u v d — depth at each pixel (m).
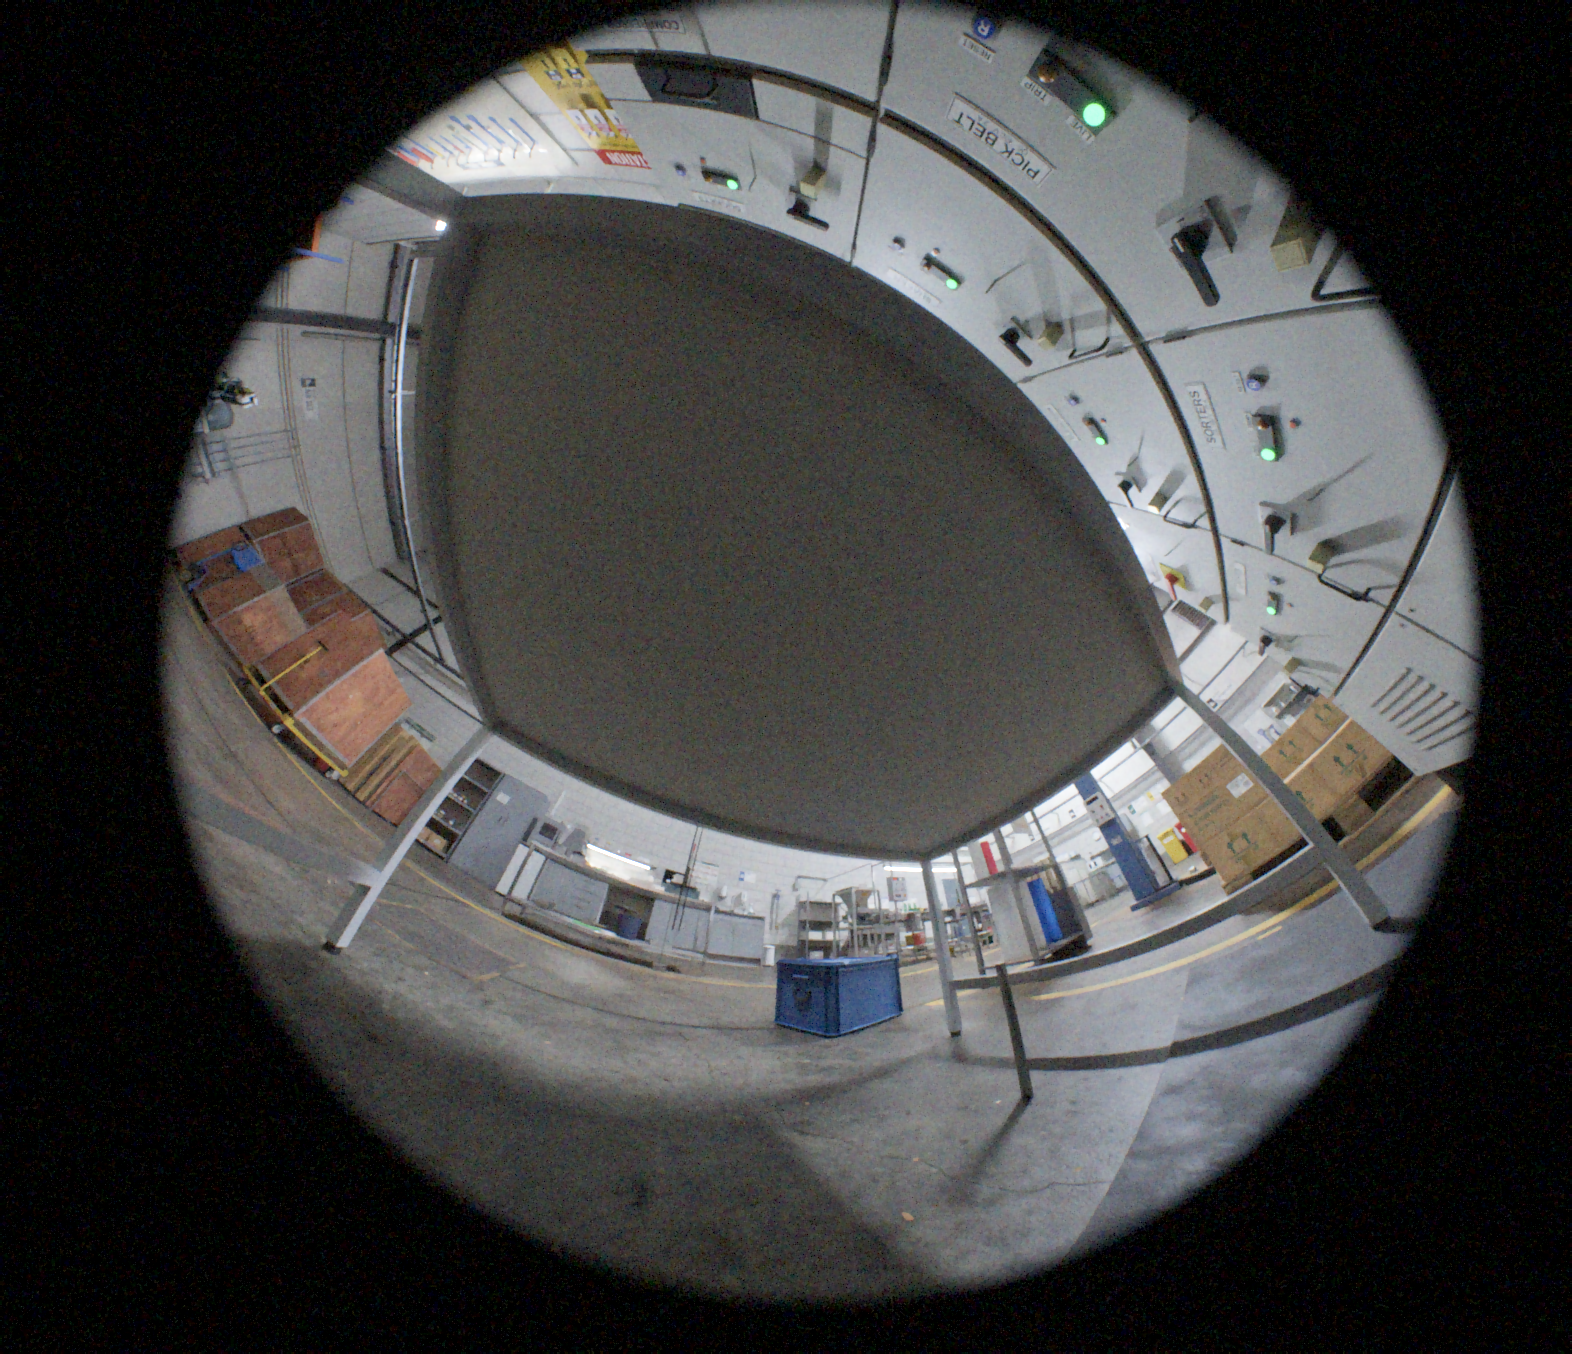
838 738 0.586
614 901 3.280
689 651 0.459
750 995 1.243
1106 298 0.173
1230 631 3.796
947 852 1.015
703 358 0.225
